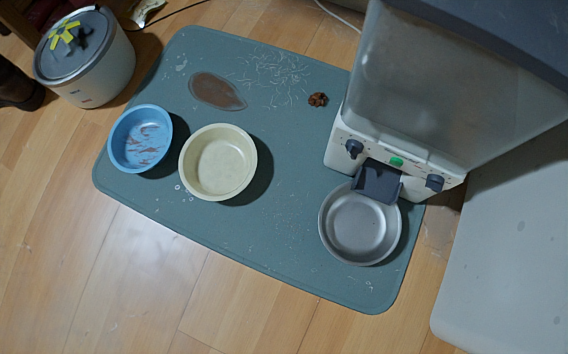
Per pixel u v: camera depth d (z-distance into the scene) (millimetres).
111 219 472
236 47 558
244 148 487
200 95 529
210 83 535
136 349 416
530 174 285
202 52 556
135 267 452
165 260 456
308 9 591
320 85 535
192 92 531
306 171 492
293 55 552
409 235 465
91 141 511
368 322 433
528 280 231
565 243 200
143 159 490
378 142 334
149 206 476
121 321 428
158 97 530
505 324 236
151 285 445
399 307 439
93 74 446
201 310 437
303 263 454
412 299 442
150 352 416
